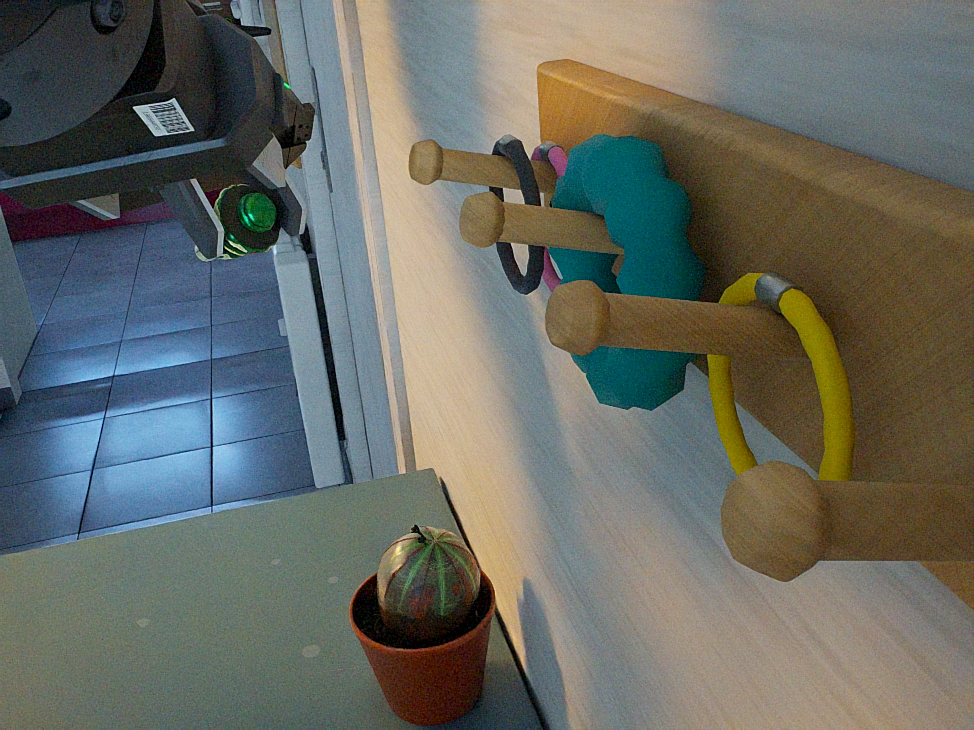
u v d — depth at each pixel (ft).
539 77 1.023
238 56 1.186
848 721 0.723
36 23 0.852
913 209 0.480
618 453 1.139
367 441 6.983
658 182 0.664
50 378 11.132
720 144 0.659
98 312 13.027
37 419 10.175
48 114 0.950
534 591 1.749
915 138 0.534
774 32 0.653
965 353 0.458
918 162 0.535
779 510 0.325
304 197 7.576
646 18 0.846
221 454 9.151
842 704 0.727
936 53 0.506
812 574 0.736
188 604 2.247
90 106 0.974
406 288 2.700
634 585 1.170
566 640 1.572
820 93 0.614
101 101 0.980
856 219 0.523
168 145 1.166
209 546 2.455
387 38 2.240
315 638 2.102
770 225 0.613
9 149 1.117
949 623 0.583
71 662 2.098
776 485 0.330
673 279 0.652
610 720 1.393
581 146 0.746
